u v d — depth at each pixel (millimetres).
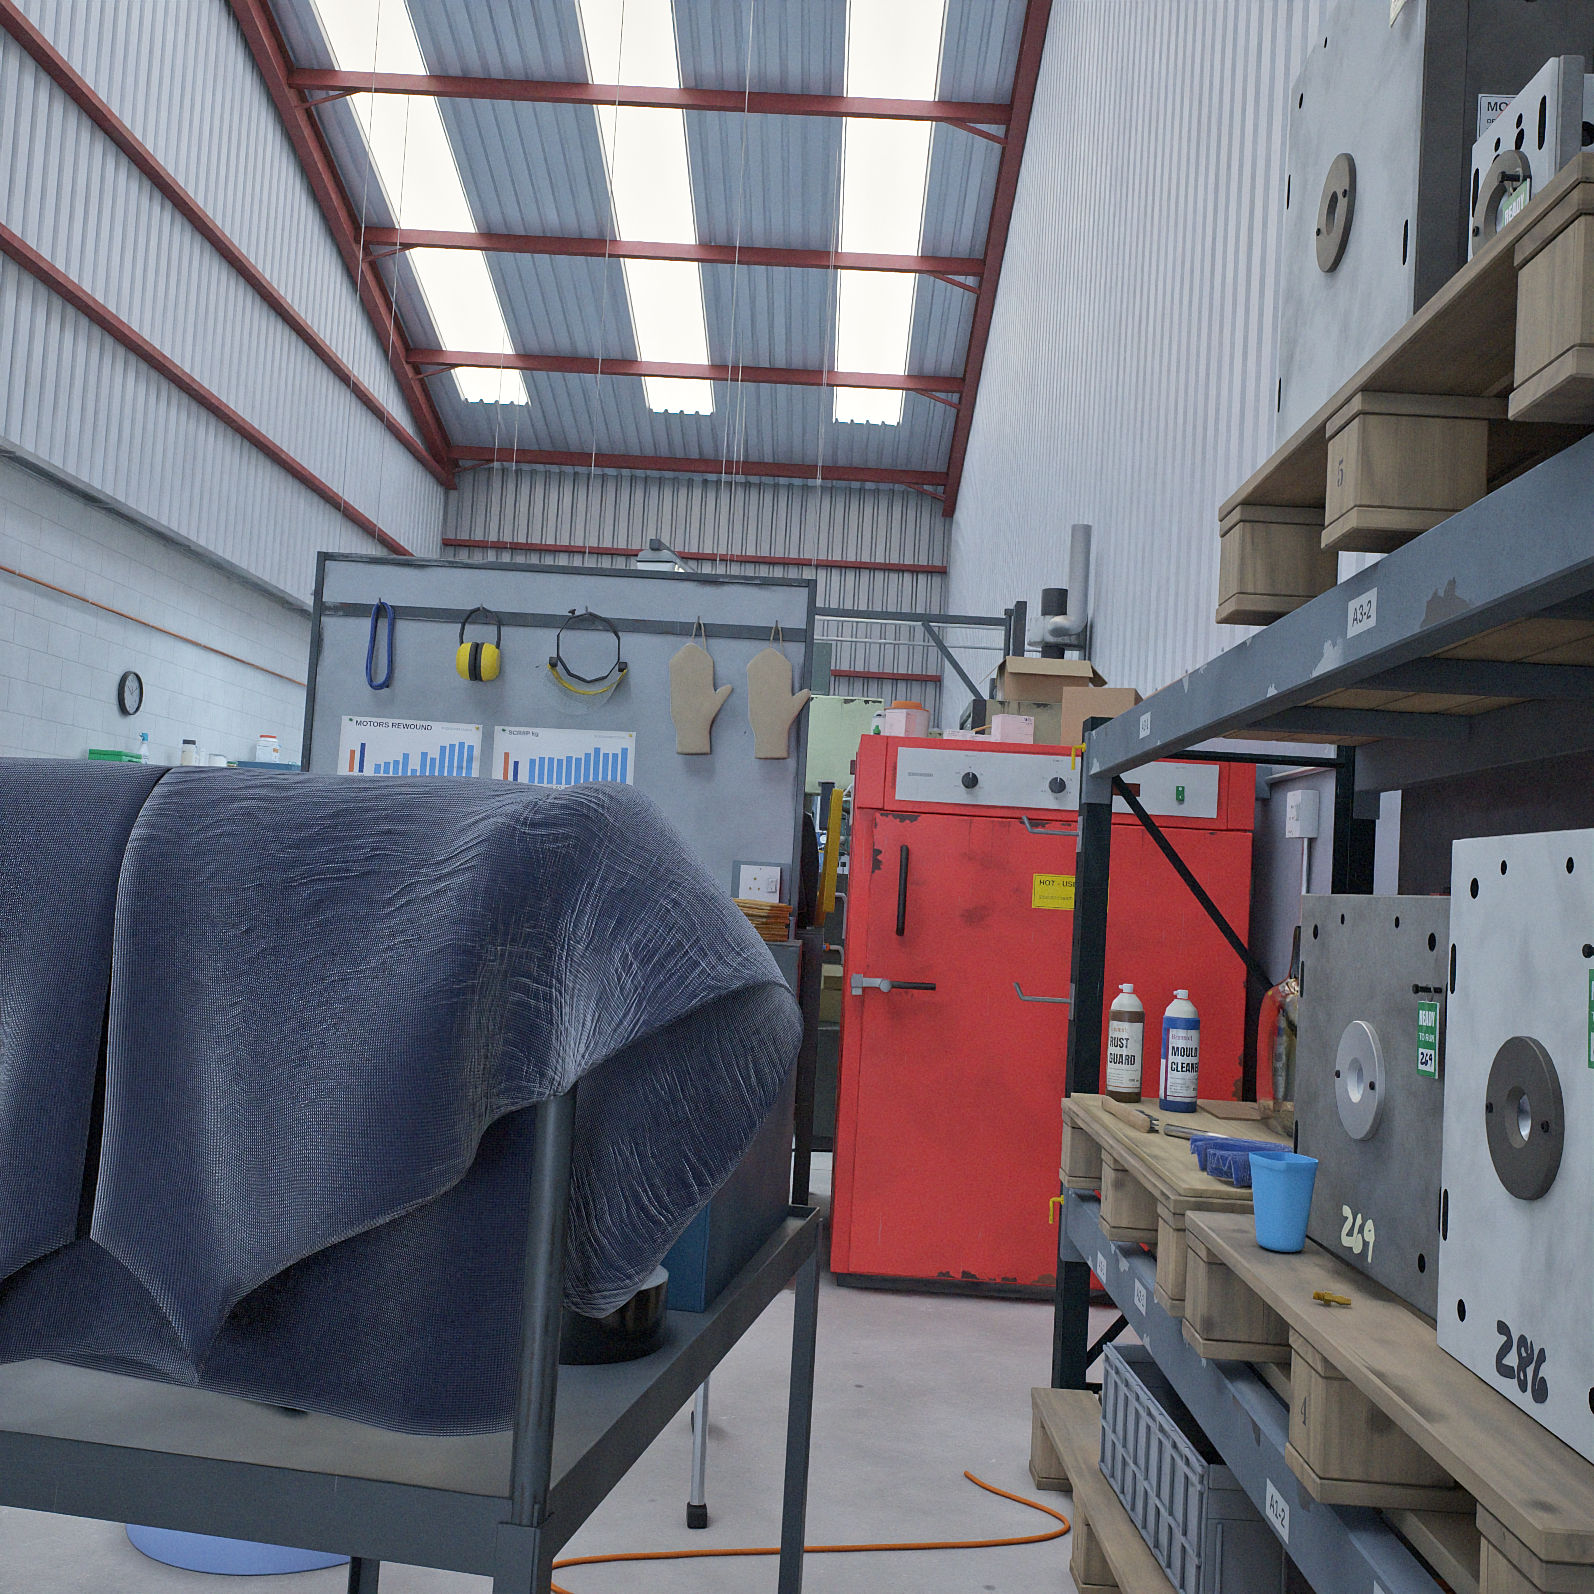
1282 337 1999
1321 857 3853
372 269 15287
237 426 12328
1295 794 3945
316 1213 815
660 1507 2665
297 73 12835
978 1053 4149
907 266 14585
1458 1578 1292
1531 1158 1204
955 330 15714
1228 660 2023
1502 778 2614
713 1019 910
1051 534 9572
